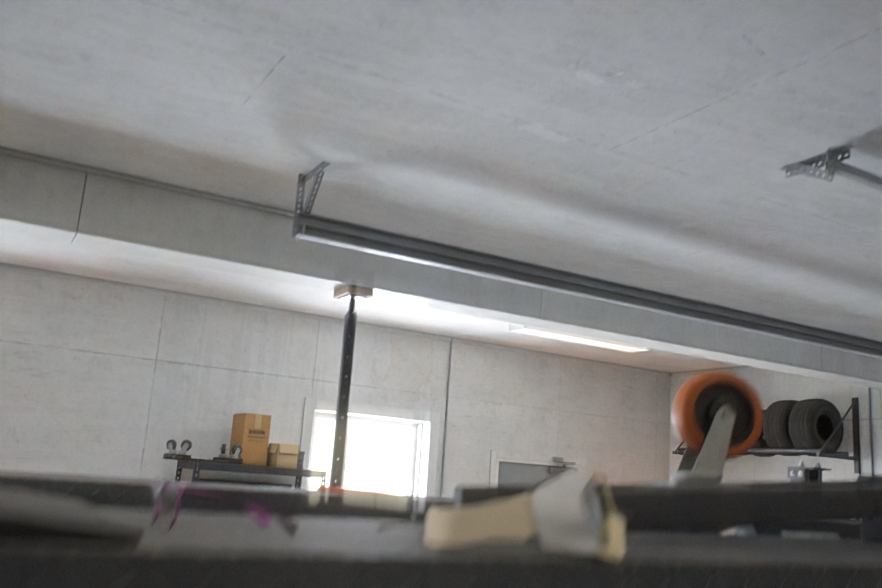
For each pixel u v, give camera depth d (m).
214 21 2.336
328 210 3.979
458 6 2.175
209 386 6.209
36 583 0.588
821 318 5.523
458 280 4.456
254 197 3.864
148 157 3.443
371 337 6.923
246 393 6.338
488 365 7.448
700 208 3.574
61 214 3.529
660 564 0.870
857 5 2.039
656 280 4.845
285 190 3.734
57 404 5.684
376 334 6.950
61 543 0.624
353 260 4.169
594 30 2.242
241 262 3.883
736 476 7.588
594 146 3.006
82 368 5.796
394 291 4.256
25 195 3.471
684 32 2.218
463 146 3.093
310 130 3.048
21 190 3.466
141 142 3.283
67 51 2.573
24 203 3.464
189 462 5.655
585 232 4.030
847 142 2.816
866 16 2.082
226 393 6.263
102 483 1.980
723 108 2.637
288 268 3.993
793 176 3.146
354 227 3.585
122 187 3.668
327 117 2.924
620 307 4.993
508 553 0.830
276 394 6.452
